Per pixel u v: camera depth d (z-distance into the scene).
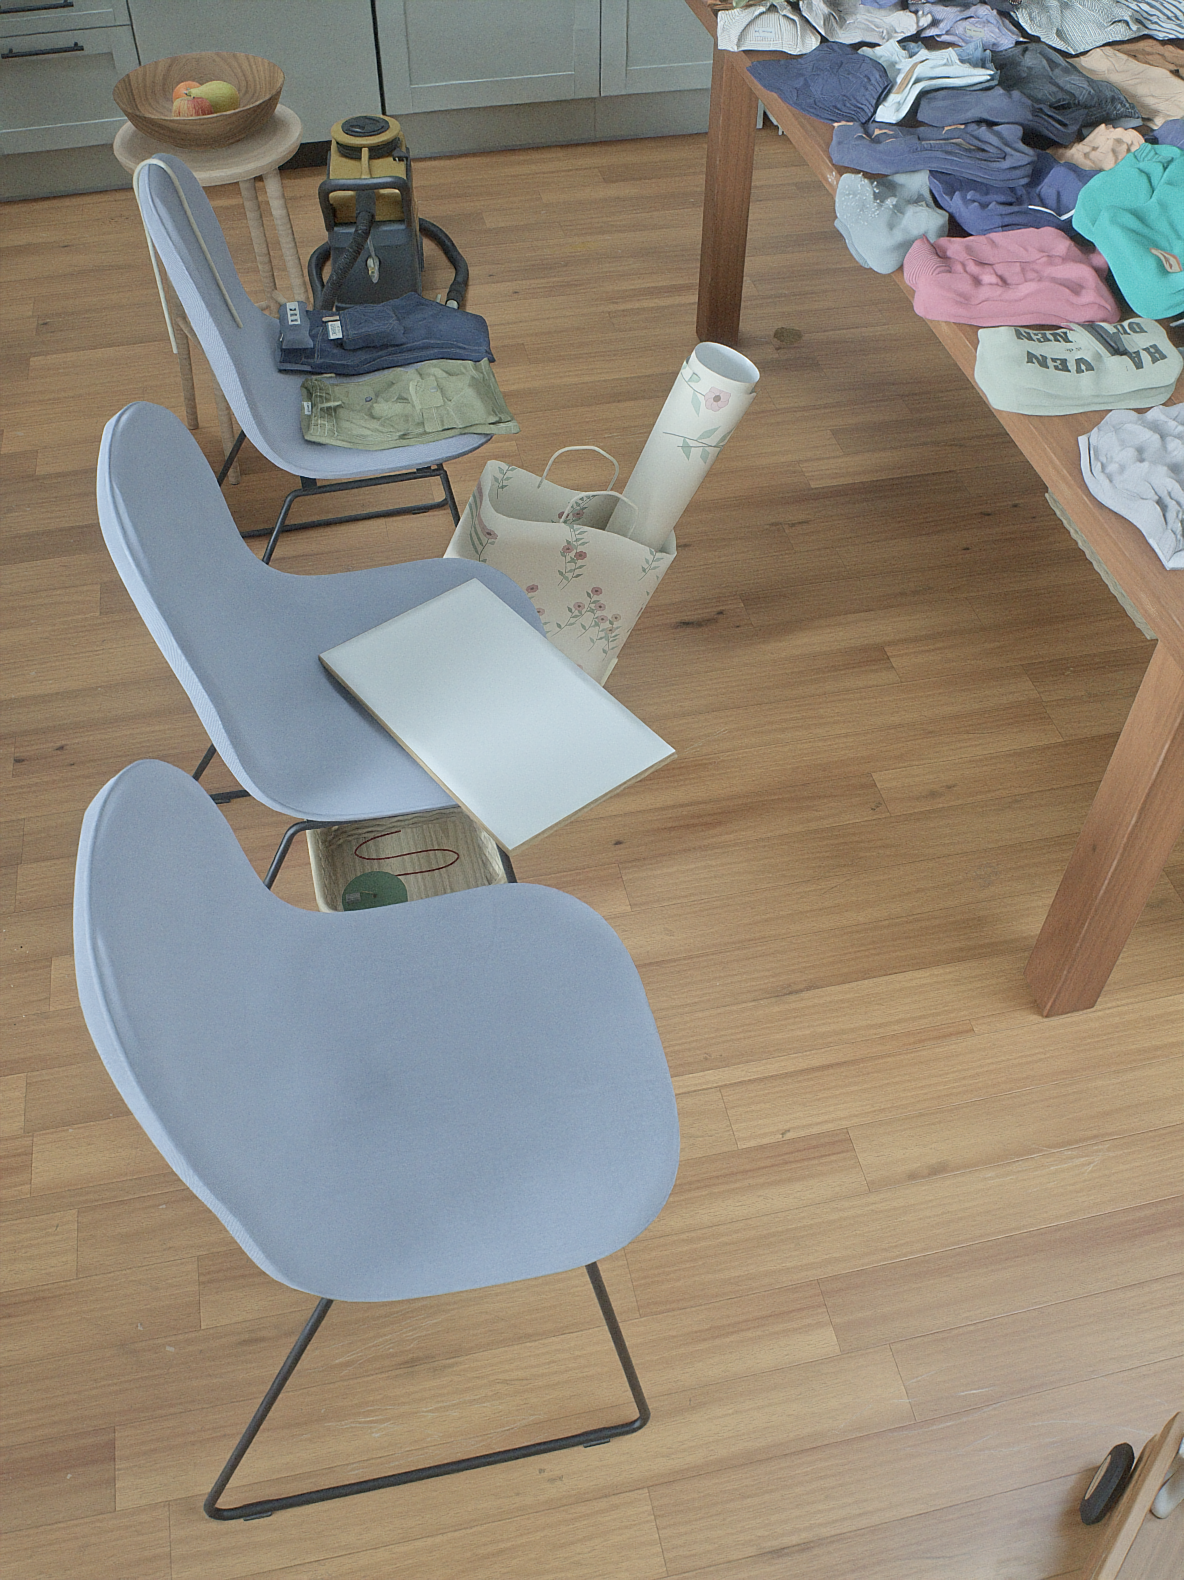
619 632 2.205
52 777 2.282
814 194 3.709
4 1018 1.970
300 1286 1.196
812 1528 1.526
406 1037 1.431
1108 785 1.694
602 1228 1.282
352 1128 1.351
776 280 3.391
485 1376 1.639
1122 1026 1.967
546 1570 1.497
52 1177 1.806
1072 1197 1.792
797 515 2.757
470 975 1.480
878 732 2.356
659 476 2.034
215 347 1.915
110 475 1.456
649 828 2.212
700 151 3.887
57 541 2.699
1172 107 2.230
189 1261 1.732
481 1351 1.659
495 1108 1.376
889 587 2.610
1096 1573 1.348
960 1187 1.803
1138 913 1.812
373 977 1.475
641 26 3.664
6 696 2.409
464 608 1.847
